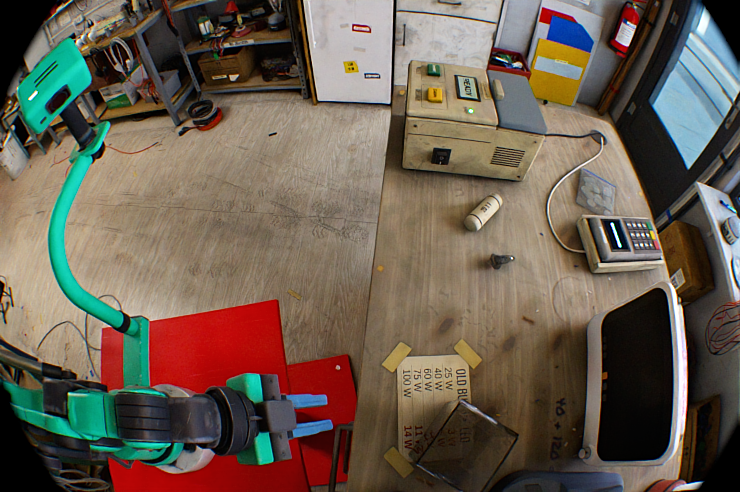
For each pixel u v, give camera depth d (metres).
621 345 0.313
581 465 0.305
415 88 0.450
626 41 1.486
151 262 1.493
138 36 1.339
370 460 0.327
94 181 1.809
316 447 1.098
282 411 0.232
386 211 0.495
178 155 1.881
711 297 1.077
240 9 1.748
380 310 0.419
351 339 1.333
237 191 1.717
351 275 1.477
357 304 1.410
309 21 1.529
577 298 0.424
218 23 1.840
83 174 0.291
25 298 1.313
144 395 0.159
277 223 1.612
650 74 1.549
